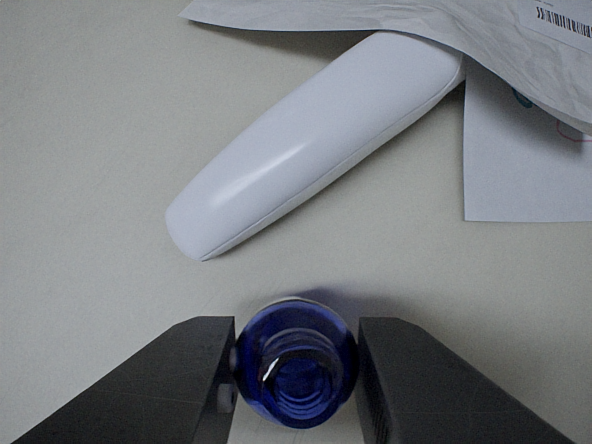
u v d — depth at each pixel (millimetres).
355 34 173
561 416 139
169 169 155
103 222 149
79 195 151
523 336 146
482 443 51
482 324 146
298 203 134
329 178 129
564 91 166
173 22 171
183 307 143
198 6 166
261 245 150
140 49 167
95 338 139
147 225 150
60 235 147
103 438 52
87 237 148
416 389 65
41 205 149
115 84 163
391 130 128
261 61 168
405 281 149
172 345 80
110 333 140
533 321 147
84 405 59
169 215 129
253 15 157
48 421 54
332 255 150
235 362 86
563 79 169
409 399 62
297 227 152
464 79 158
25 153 154
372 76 119
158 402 61
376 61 120
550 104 154
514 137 160
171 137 158
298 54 169
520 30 175
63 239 147
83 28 169
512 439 51
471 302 148
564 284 151
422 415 58
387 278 149
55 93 161
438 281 149
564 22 180
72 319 140
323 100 117
